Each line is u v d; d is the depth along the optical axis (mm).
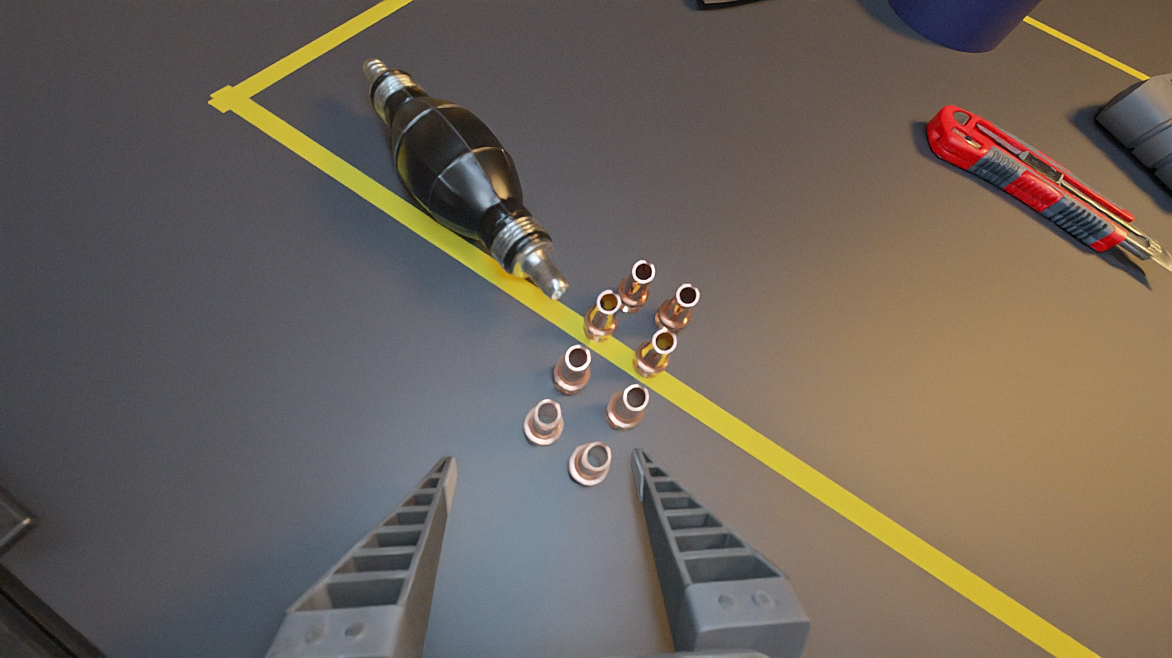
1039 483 249
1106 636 219
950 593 217
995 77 420
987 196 346
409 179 229
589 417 226
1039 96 418
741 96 351
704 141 323
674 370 244
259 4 313
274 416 204
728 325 261
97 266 220
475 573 190
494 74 319
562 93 322
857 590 211
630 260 270
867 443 243
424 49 319
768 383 249
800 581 208
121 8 292
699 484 220
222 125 266
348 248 245
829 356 263
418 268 246
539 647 183
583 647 185
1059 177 338
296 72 292
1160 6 547
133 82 269
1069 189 343
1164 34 515
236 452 195
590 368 237
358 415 209
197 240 233
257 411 203
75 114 254
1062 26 485
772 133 338
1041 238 335
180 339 211
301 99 283
